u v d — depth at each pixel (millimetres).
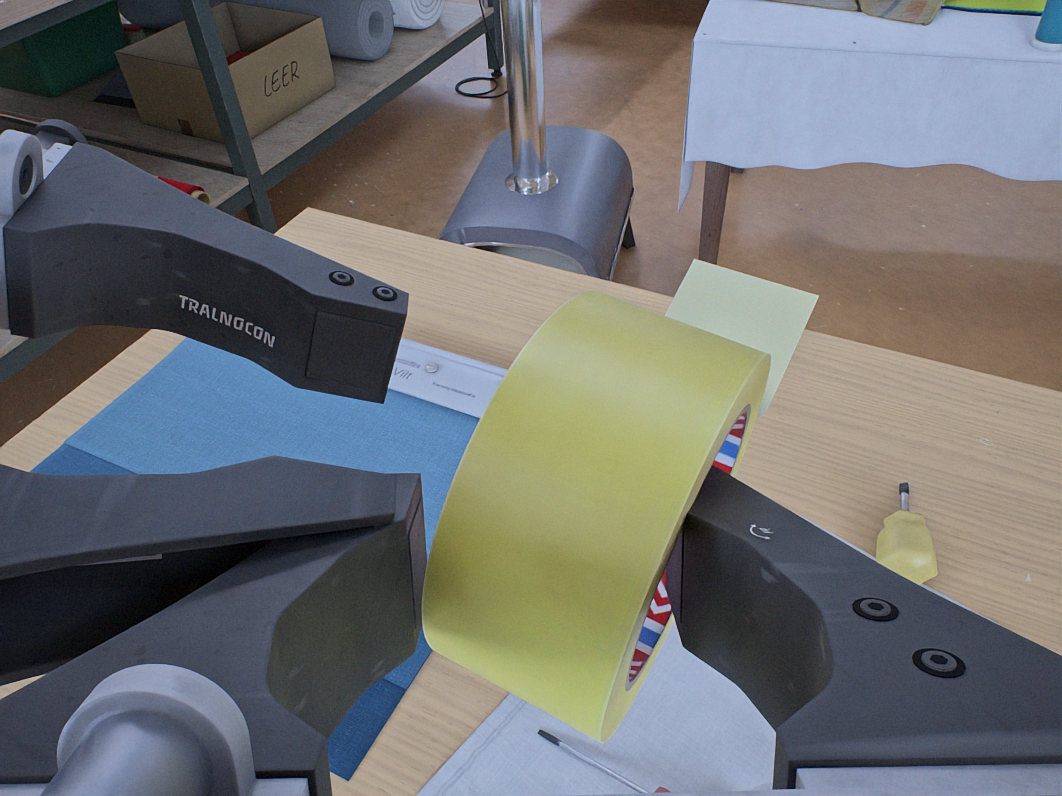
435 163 2885
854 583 112
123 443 669
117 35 2888
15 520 111
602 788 459
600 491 131
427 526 593
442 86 3352
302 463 135
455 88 3316
